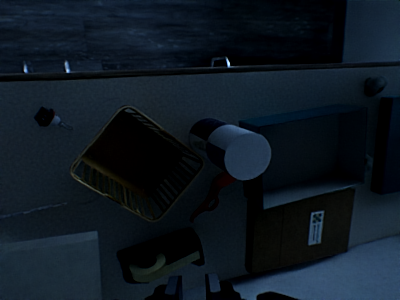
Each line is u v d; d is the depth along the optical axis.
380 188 0.760
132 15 1.359
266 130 0.643
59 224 0.549
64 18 1.276
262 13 1.554
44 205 0.533
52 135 0.512
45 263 0.526
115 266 0.603
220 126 0.513
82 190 0.549
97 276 0.563
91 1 1.295
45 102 0.497
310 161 0.699
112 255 0.596
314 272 0.723
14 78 0.475
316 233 0.719
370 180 0.779
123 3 1.336
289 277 0.709
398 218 0.847
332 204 0.715
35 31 1.253
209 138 0.505
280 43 1.625
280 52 1.637
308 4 1.627
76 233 0.563
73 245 0.535
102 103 0.526
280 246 0.692
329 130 0.697
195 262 0.602
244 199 0.666
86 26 1.310
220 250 0.676
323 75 0.661
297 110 0.659
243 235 0.687
